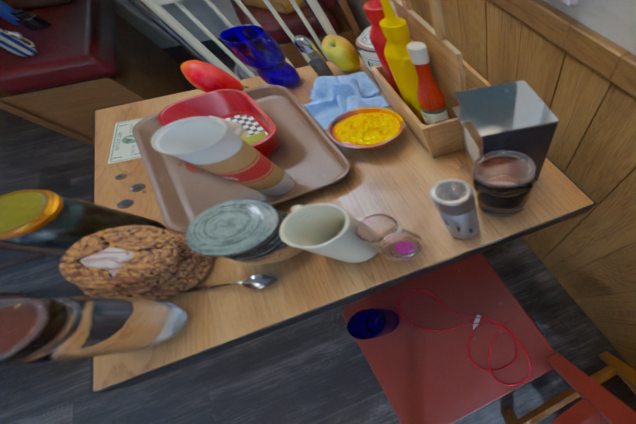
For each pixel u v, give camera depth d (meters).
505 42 0.476
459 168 0.428
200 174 0.414
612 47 0.308
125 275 0.274
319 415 0.869
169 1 0.579
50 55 1.059
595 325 1.008
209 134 0.320
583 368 0.938
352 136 0.416
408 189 0.407
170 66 1.671
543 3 0.359
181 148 0.306
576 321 1.014
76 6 1.252
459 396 0.522
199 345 0.301
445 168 0.427
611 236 0.552
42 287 1.064
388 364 0.548
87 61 1.074
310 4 0.678
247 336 0.309
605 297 0.766
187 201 0.390
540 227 0.393
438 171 0.424
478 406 0.514
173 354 0.296
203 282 0.336
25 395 0.890
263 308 0.321
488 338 0.573
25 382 0.908
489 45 0.524
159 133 0.288
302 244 0.285
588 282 0.810
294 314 0.318
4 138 1.455
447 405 0.515
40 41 1.107
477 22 0.512
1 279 1.079
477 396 0.522
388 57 0.345
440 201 0.250
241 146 0.311
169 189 0.391
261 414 0.869
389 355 0.556
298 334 0.986
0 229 0.254
